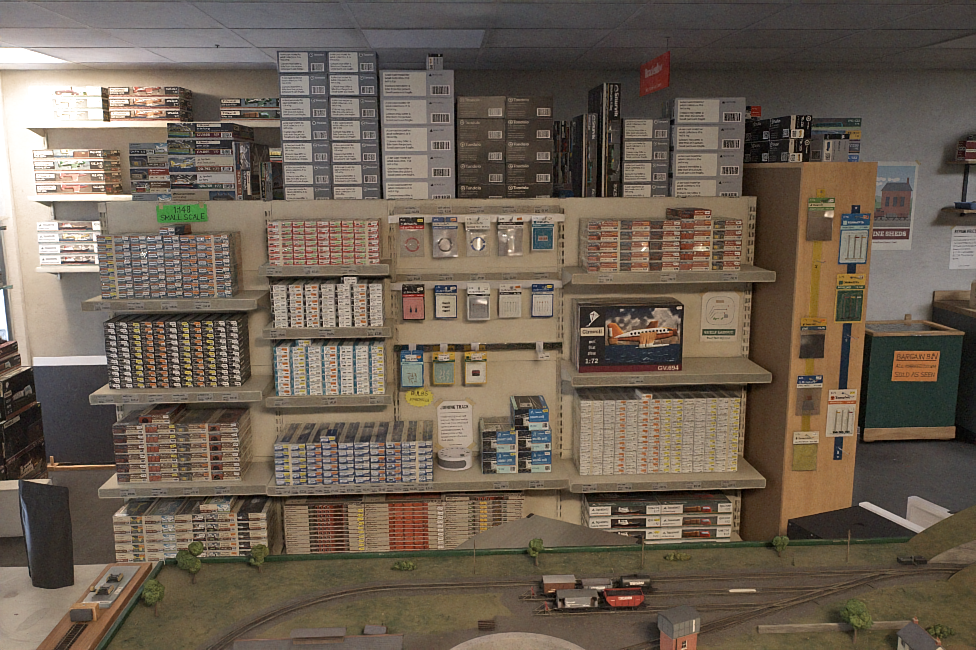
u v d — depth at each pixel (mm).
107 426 5083
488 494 3388
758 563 1997
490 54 4684
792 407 3207
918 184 5654
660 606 1800
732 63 5157
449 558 2033
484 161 3485
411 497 3408
